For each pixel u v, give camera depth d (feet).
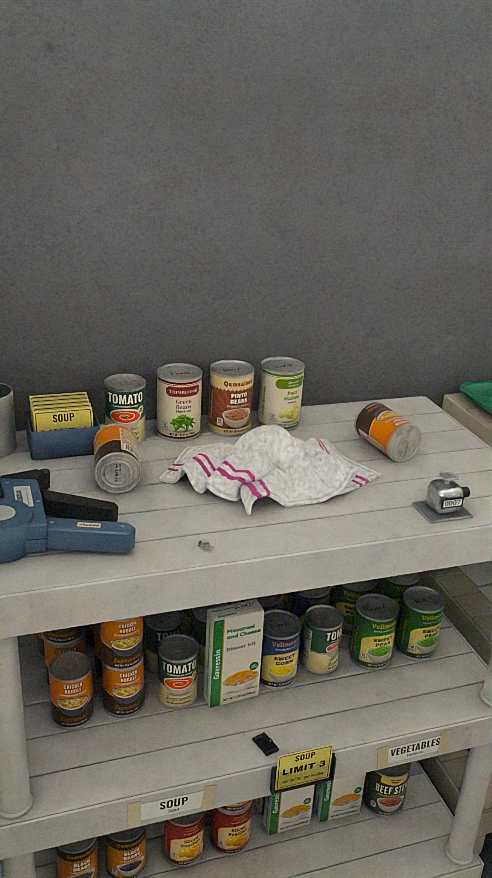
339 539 3.834
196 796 4.173
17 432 4.633
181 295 4.689
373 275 5.020
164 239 4.522
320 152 4.589
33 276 4.386
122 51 4.060
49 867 5.098
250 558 3.662
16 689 3.623
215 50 4.192
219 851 5.244
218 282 4.726
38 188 4.207
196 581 3.598
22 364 4.570
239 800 4.291
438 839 5.428
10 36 3.884
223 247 4.647
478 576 5.867
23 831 3.905
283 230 4.716
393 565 3.926
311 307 4.981
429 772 6.139
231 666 4.521
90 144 4.195
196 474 4.157
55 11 3.898
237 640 4.457
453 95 4.692
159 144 4.301
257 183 4.552
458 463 4.593
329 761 4.354
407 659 5.047
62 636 4.464
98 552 3.633
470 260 5.190
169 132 4.291
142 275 4.569
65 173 4.217
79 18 3.942
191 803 4.183
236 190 4.532
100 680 4.742
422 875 5.190
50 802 3.991
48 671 4.608
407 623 4.973
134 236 4.463
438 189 4.912
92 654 4.932
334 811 5.483
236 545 3.742
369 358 5.265
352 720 4.574
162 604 3.593
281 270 4.817
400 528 3.950
